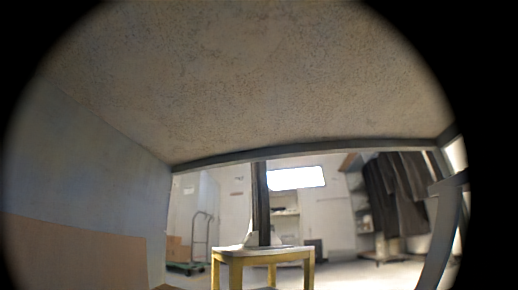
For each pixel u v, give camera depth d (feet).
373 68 0.559
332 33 0.451
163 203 2.014
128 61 0.636
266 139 1.613
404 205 3.013
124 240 1.276
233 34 0.566
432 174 1.970
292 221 9.211
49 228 0.598
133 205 1.515
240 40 0.604
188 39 0.581
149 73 0.774
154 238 1.768
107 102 0.927
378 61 0.495
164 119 1.278
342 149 1.420
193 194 8.667
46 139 0.593
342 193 8.459
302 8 0.363
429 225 2.381
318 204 8.895
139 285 1.259
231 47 0.653
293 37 0.543
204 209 9.015
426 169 2.210
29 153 0.478
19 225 0.390
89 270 0.822
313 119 1.225
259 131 1.488
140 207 1.614
